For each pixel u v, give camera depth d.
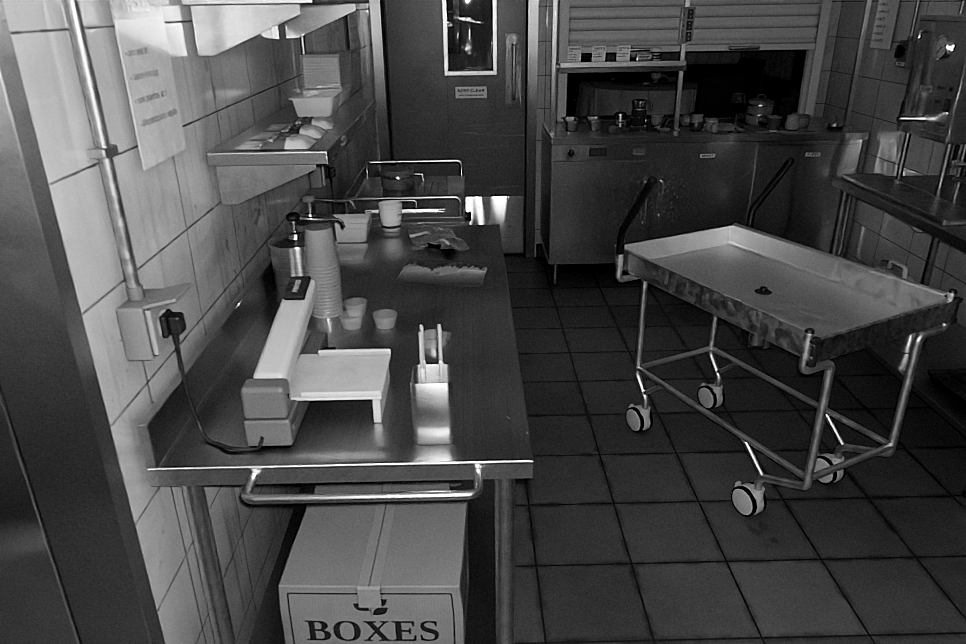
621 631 2.040
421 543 1.655
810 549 2.332
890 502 2.542
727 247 2.960
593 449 2.869
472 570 1.933
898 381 3.338
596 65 4.004
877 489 2.610
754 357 3.583
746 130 4.227
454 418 1.378
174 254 1.456
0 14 0.925
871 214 4.140
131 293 1.233
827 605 2.116
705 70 7.974
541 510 2.530
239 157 1.613
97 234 1.158
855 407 3.133
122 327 1.219
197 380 1.475
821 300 2.429
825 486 2.631
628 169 4.171
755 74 7.094
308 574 1.568
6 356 1.081
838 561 2.280
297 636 1.594
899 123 3.027
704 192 4.253
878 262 4.079
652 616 2.088
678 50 4.412
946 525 2.428
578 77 7.861
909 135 3.190
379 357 1.527
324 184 2.705
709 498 2.577
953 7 3.407
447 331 1.800
